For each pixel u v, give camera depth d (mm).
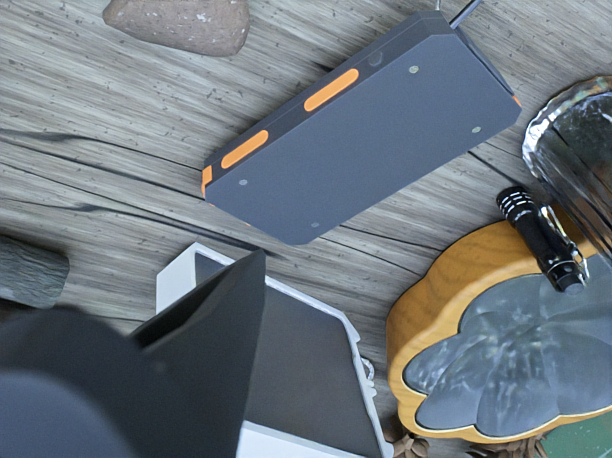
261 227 285
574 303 384
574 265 283
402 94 236
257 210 276
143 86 255
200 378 60
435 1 254
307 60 260
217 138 277
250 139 257
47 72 243
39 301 278
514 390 418
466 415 402
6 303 309
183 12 202
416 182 315
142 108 261
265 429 255
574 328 399
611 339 401
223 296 79
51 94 250
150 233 304
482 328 381
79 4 229
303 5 245
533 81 288
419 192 319
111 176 279
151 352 54
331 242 331
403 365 342
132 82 253
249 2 240
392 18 255
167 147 275
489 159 314
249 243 321
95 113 258
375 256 344
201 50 218
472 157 311
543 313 382
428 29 220
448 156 266
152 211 296
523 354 408
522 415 420
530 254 310
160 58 248
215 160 267
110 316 336
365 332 386
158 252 313
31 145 262
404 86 233
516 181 327
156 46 245
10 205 279
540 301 375
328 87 240
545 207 314
